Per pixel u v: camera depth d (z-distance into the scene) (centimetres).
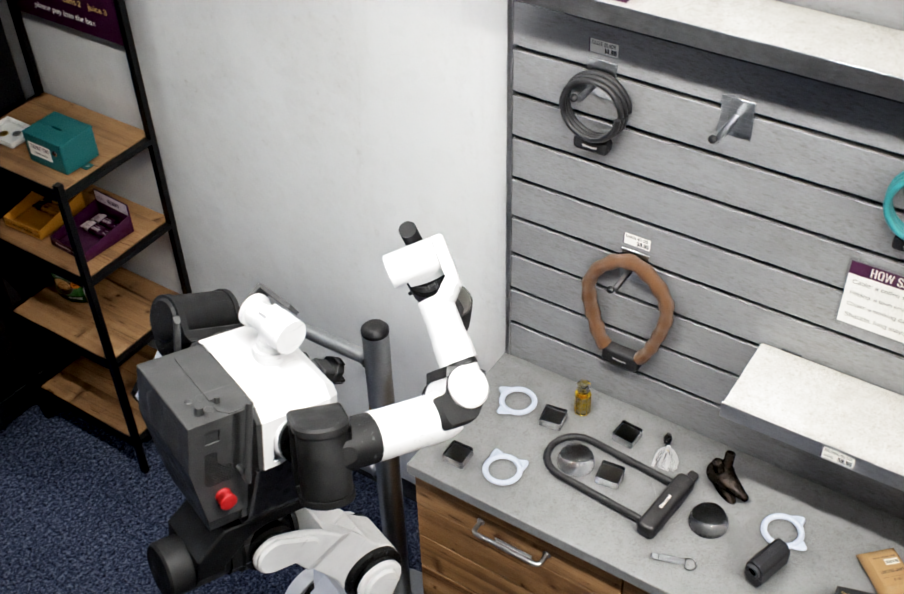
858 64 163.4
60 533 329.4
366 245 278.9
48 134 284.1
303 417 190.1
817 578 216.9
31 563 321.6
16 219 318.5
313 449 185.8
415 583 312.0
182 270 327.3
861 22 173.0
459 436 247.1
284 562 223.0
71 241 287.8
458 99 234.3
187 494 207.0
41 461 350.7
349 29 240.4
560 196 229.0
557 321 250.6
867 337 206.4
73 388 354.9
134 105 300.5
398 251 209.2
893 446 199.8
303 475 188.6
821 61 163.2
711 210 209.9
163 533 328.4
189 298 212.9
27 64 310.8
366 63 243.3
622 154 214.1
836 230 197.3
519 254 246.8
